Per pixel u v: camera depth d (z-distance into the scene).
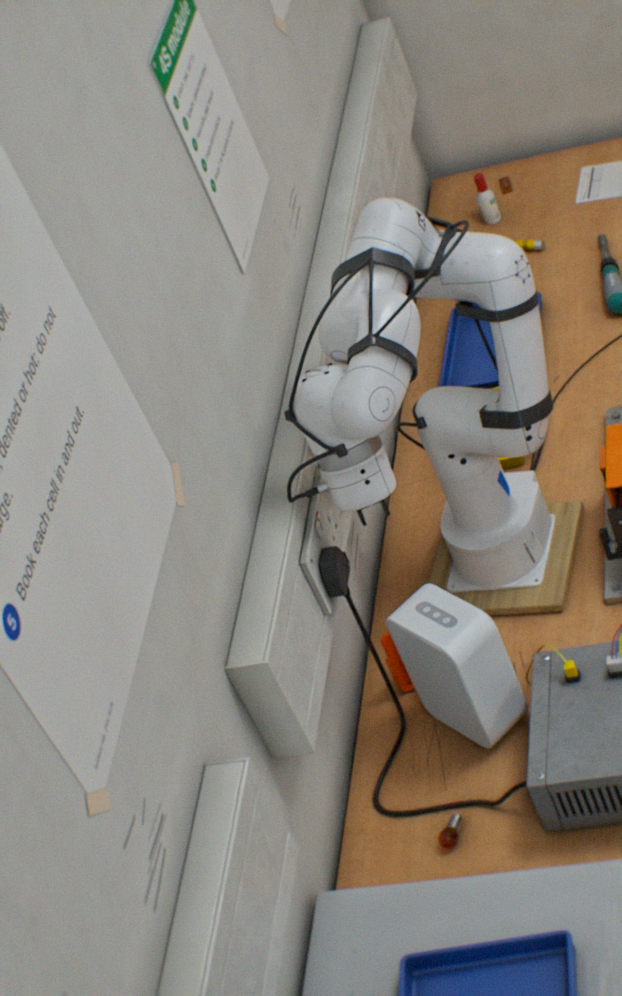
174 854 1.716
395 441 2.698
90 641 1.626
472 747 2.177
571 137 3.107
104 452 1.723
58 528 1.605
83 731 1.582
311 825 2.081
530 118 3.092
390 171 2.750
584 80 3.029
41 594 1.552
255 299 2.212
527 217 2.985
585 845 2.011
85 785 1.567
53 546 1.589
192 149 2.083
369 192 2.612
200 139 2.114
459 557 2.331
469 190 3.109
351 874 2.097
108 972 1.546
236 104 2.260
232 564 1.989
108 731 1.628
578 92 3.046
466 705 2.116
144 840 1.660
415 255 2.068
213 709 1.868
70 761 1.549
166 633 1.789
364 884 2.079
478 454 2.248
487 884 1.956
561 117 3.083
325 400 1.981
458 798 2.126
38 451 1.593
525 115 3.090
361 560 2.437
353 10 2.909
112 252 1.823
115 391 1.771
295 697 1.961
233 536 2.006
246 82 2.323
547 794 1.988
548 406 2.151
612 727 2.003
